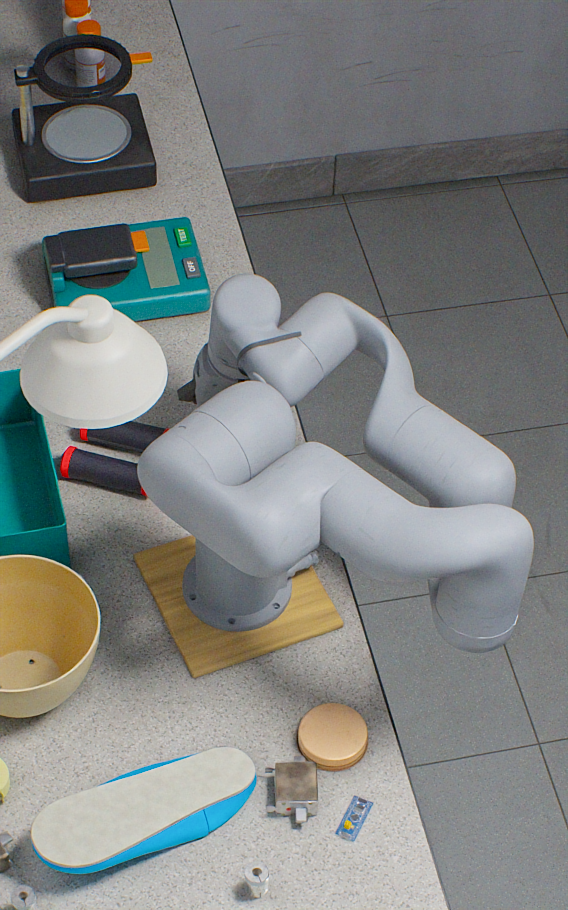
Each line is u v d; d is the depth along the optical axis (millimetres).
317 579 2260
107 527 2308
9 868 2036
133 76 2807
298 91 3706
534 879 3020
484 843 3056
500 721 3192
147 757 2122
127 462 2323
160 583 2250
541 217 3913
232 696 2172
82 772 2108
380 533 1903
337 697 2176
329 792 2103
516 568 1892
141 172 2627
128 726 2145
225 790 2068
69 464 2323
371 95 3753
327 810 2090
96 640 2066
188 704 2164
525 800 3105
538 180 3981
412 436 2006
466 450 1984
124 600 2246
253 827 2075
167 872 2040
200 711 2159
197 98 2780
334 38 3618
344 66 3679
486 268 3818
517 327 3724
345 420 3568
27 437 2382
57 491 2219
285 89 3695
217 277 2561
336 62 3667
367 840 2069
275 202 3909
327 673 2194
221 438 1971
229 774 2082
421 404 2028
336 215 3895
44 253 2524
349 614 2243
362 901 2026
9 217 2620
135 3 2913
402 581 1909
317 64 3661
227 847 2059
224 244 2599
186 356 2475
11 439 2379
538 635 3296
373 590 3342
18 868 2036
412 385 2065
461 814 3086
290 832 2072
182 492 1948
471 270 3813
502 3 3632
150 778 2064
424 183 3954
